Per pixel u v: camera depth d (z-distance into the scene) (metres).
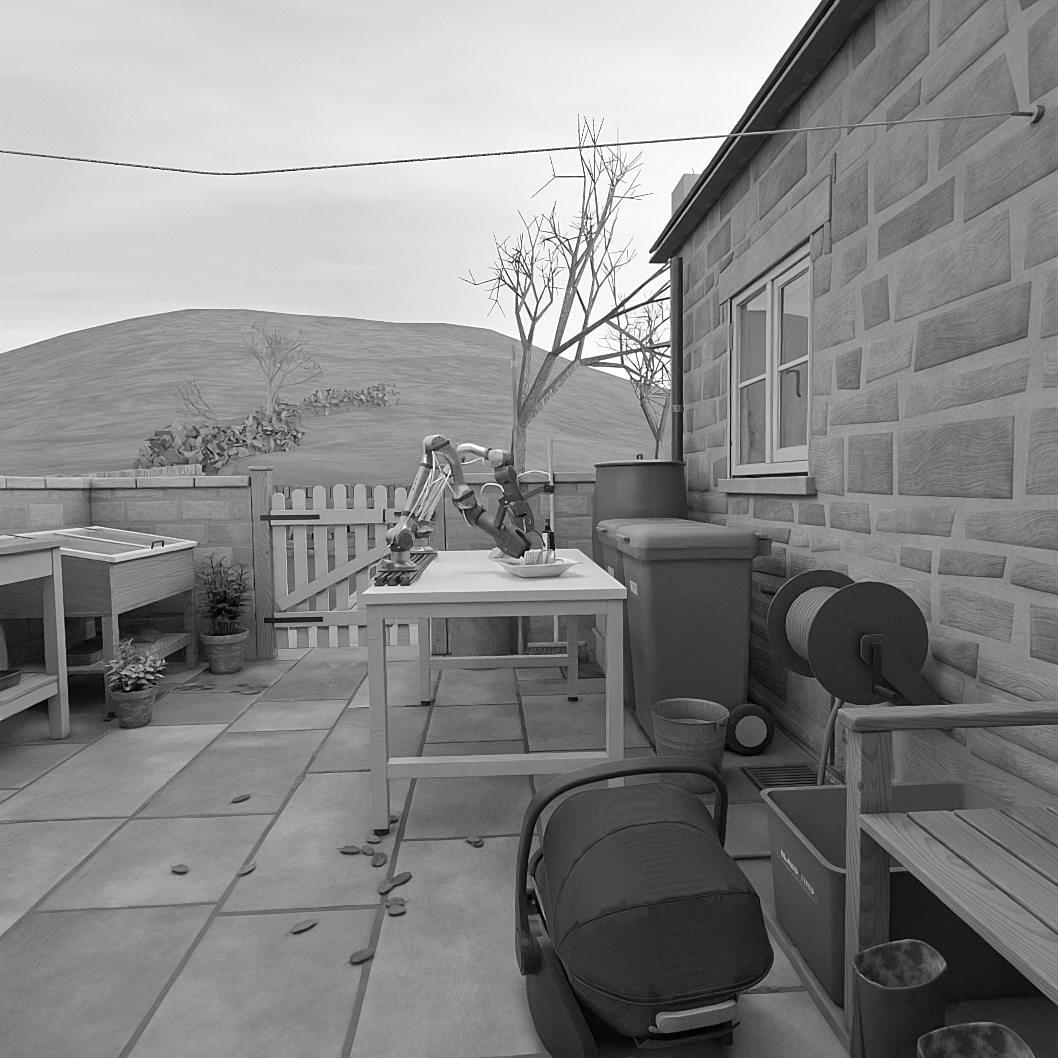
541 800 1.280
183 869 1.921
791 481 2.746
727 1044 1.248
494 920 1.690
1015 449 1.645
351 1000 1.431
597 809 1.314
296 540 4.325
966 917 0.983
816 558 2.646
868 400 2.256
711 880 1.155
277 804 2.329
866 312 2.269
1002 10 1.657
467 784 2.466
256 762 2.692
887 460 2.160
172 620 4.273
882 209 2.173
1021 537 1.626
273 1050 1.307
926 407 1.969
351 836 2.107
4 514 3.459
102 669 3.274
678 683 2.685
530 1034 1.338
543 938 1.324
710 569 2.646
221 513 4.254
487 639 3.971
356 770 2.607
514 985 1.469
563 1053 1.250
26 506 3.626
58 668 2.954
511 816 2.221
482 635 3.962
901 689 1.853
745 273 3.284
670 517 3.679
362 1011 1.402
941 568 1.914
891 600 1.865
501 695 3.517
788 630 2.091
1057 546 1.526
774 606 2.124
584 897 1.152
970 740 1.816
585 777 1.275
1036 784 1.592
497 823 2.176
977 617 1.777
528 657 3.376
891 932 1.373
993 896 1.009
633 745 2.815
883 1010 0.961
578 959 1.115
